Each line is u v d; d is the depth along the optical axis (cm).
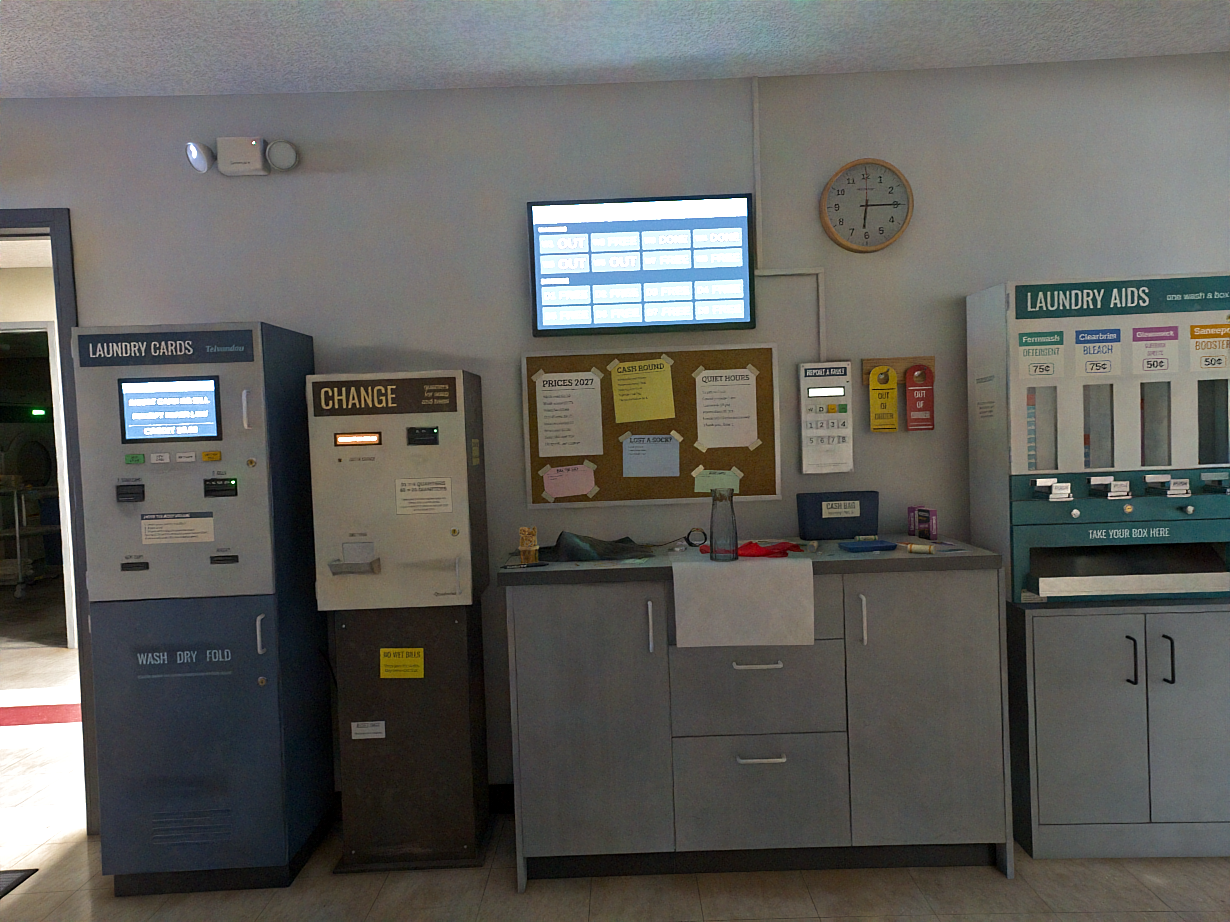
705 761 241.0
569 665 239.9
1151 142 283.3
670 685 240.1
